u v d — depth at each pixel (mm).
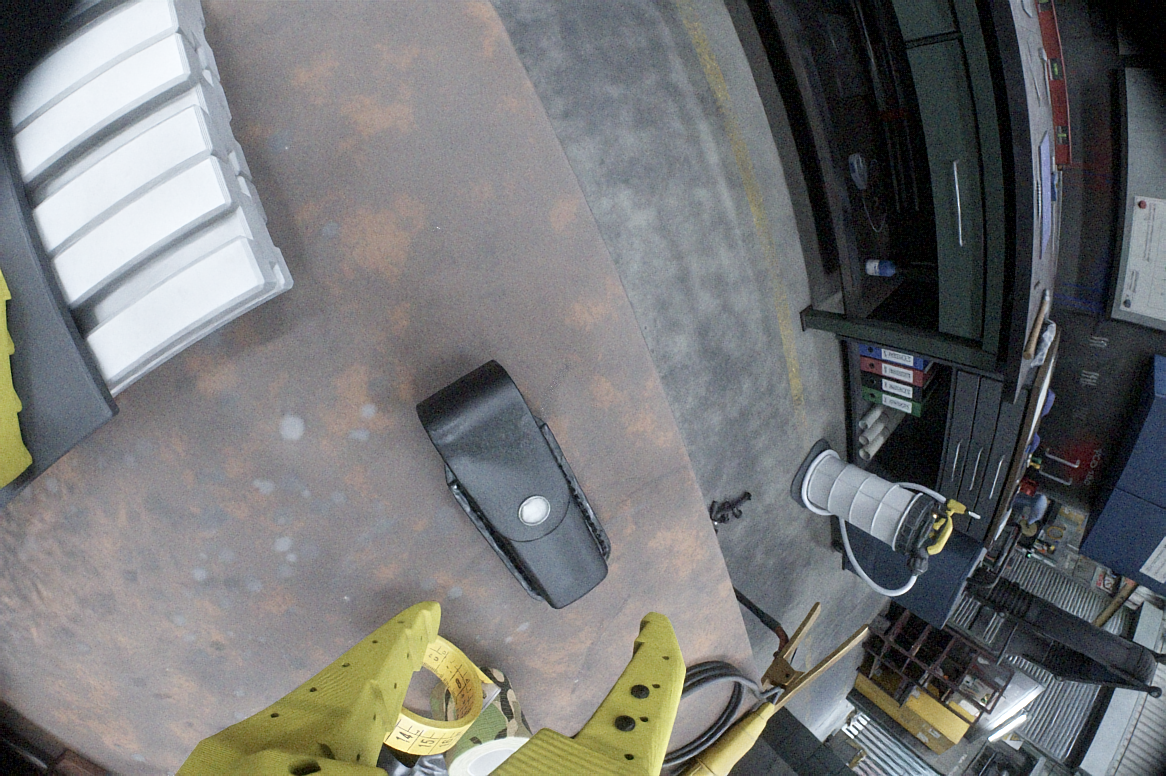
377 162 116
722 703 398
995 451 1174
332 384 135
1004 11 340
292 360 125
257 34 78
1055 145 635
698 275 1213
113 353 67
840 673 4137
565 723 272
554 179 147
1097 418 1004
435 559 178
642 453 214
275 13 77
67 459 86
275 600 146
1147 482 713
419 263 136
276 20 79
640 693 71
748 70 1033
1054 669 1155
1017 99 442
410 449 157
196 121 60
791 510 1939
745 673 393
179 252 74
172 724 130
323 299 124
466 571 188
